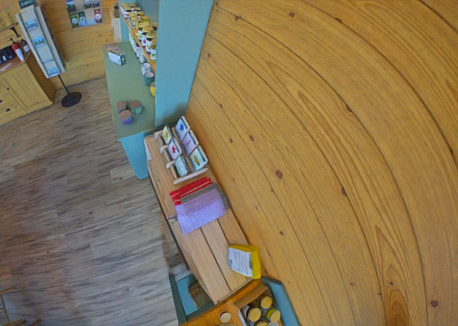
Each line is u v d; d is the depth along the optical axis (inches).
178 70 24.01
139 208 58.56
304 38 8.29
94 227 51.01
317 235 11.71
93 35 67.84
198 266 22.28
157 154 31.86
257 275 15.83
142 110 38.34
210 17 16.80
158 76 23.43
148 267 47.60
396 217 4.37
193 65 24.25
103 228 51.66
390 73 3.75
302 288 13.72
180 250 43.67
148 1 32.44
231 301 20.19
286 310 16.02
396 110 4.04
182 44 19.66
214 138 27.76
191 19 16.39
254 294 19.81
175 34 17.75
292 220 15.03
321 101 9.17
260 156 18.14
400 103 3.69
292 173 14.01
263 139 16.87
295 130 12.44
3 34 35.43
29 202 47.99
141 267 47.13
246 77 16.03
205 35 19.46
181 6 14.29
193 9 15.12
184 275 47.99
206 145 31.65
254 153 19.06
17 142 59.52
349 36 5.22
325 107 9.01
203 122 29.75
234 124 21.19
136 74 45.97
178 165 27.98
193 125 34.59
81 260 43.34
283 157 14.77
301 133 11.90
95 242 48.23
